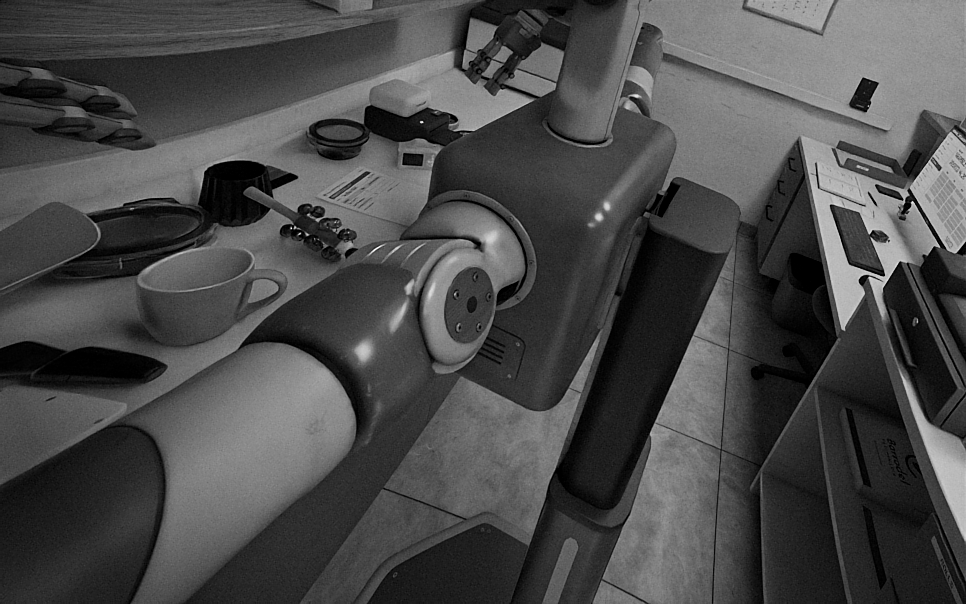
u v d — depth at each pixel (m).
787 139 3.000
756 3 2.754
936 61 2.700
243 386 0.288
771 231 2.767
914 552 0.920
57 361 0.714
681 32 2.889
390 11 0.990
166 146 1.008
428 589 1.138
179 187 1.014
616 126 0.628
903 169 2.833
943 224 1.825
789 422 1.650
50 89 0.431
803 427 1.638
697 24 2.857
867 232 2.040
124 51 0.629
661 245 0.529
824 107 2.848
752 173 3.118
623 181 0.516
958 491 0.901
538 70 1.820
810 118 2.930
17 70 0.424
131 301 0.811
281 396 0.290
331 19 0.855
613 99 0.547
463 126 1.529
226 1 0.784
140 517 0.253
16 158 0.905
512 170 0.474
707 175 3.179
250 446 0.275
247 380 0.291
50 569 0.243
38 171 0.907
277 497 0.286
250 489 0.274
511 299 0.500
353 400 0.321
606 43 0.516
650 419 0.625
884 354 1.197
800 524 1.630
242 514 0.274
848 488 1.303
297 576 1.152
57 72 0.891
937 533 0.881
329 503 1.123
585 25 0.524
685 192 0.609
